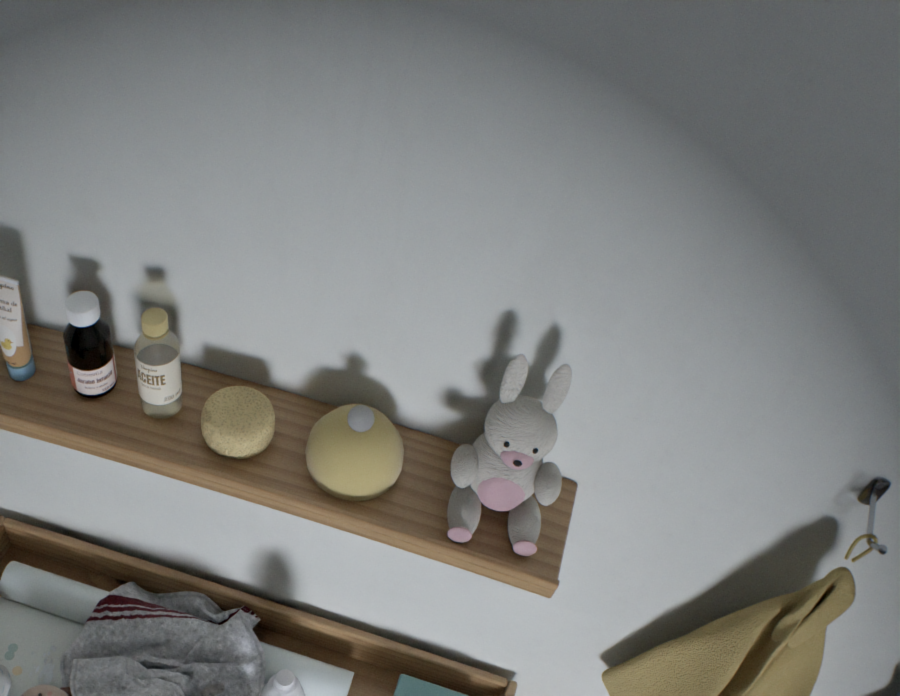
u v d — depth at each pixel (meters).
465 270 0.826
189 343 1.042
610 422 0.927
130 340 1.069
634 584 1.146
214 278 0.940
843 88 0.539
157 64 0.727
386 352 0.955
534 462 0.931
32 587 1.488
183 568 1.512
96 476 1.356
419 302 0.880
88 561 1.534
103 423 1.030
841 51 0.516
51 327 1.091
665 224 0.704
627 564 1.117
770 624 0.997
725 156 0.628
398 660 1.473
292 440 1.028
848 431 0.808
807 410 0.809
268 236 0.868
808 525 0.938
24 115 0.815
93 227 0.925
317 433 0.978
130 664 1.432
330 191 0.797
